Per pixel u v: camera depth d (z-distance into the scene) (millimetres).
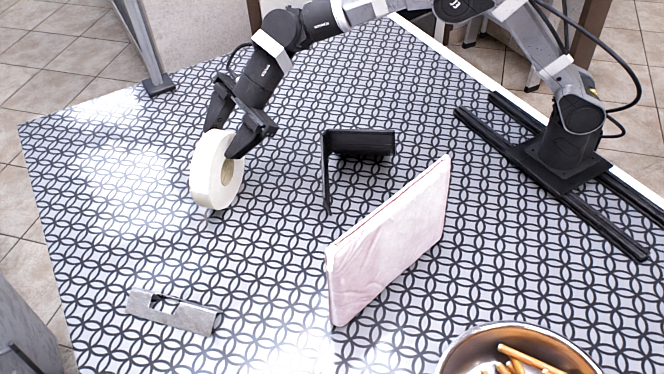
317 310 772
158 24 1910
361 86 1149
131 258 855
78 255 864
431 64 1194
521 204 894
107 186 973
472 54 2638
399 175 955
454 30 2662
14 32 3022
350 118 1075
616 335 722
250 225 891
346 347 730
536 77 2350
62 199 955
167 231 890
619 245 815
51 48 2878
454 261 820
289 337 744
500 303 765
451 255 828
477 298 773
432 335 736
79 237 891
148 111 1124
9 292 1306
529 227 859
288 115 1091
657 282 777
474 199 907
